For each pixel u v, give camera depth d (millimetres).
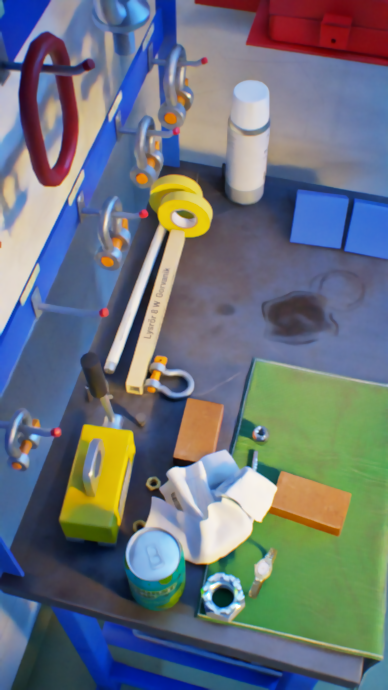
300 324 1126
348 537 945
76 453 942
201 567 930
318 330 1121
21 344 810
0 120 968
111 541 924
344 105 1349
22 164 1063
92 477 877
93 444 887
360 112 1352
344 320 1130
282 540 946
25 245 1135
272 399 1056
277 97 1372
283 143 1454
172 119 1088
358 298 1152
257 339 1113
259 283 1170
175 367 1088
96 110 1319
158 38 1082
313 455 1009
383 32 1093
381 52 1119
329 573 920
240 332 1120
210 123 1460
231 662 1349
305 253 1202
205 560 914
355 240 1195
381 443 1011
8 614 1431
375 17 1078
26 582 922
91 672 1477
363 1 1063
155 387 1050
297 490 954
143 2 779
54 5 1056
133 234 1748
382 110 1337
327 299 1152
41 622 1666
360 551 932
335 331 1120
